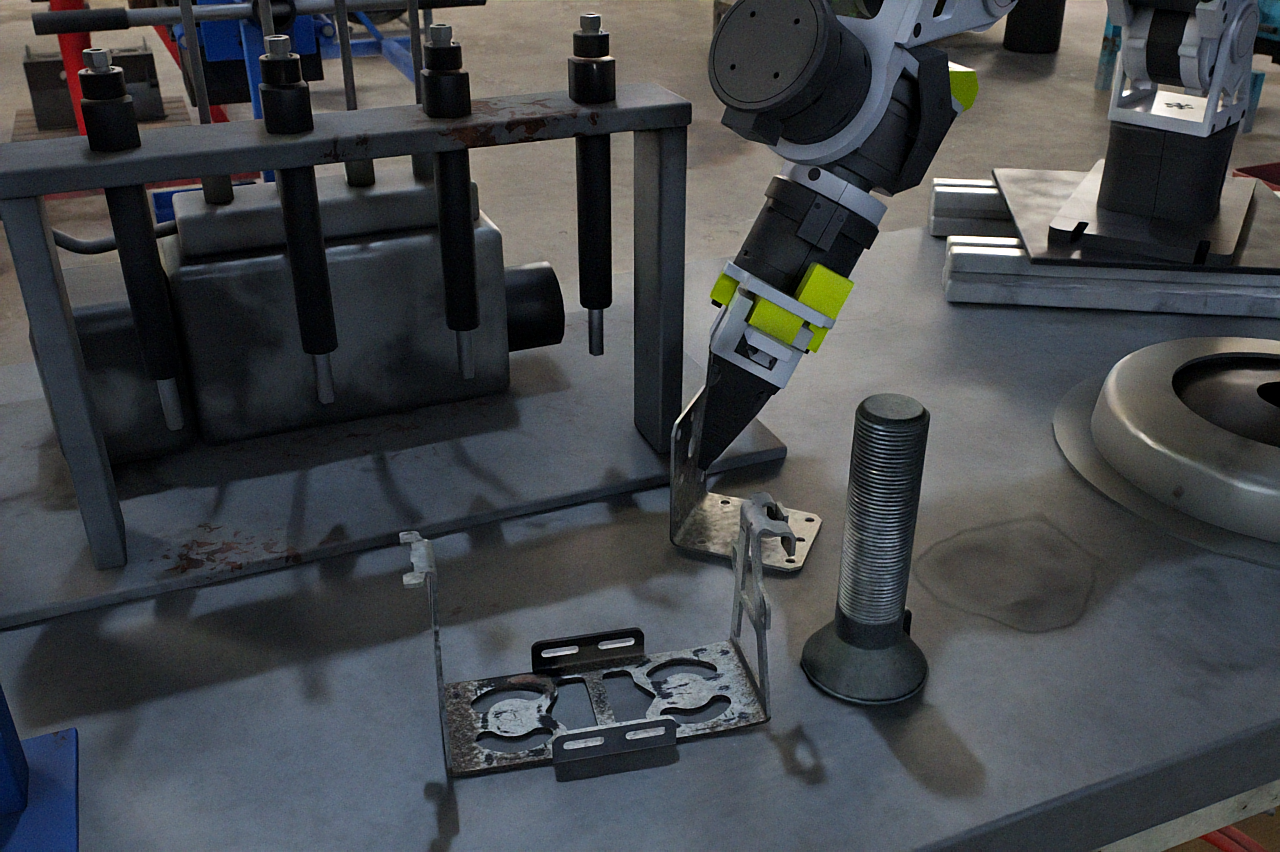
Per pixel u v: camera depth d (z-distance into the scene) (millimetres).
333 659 547
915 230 1063
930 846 452
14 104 4979
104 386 653
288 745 498
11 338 2910
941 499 668
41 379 648
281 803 470
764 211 613
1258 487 622
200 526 629
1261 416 676
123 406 662
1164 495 659
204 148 523
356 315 696
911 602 584
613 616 575
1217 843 1268
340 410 719
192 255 660
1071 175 1049
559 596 589
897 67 557
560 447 703
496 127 565
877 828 459
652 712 512
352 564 612
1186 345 764
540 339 769
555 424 728
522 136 572
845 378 802
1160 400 694
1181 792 504
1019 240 919
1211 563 614
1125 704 520
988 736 503
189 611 578
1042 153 4339
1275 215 953
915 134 585
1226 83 864
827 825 460
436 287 708
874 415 472
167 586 589
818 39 513
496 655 549
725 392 591
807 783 479
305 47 1922
